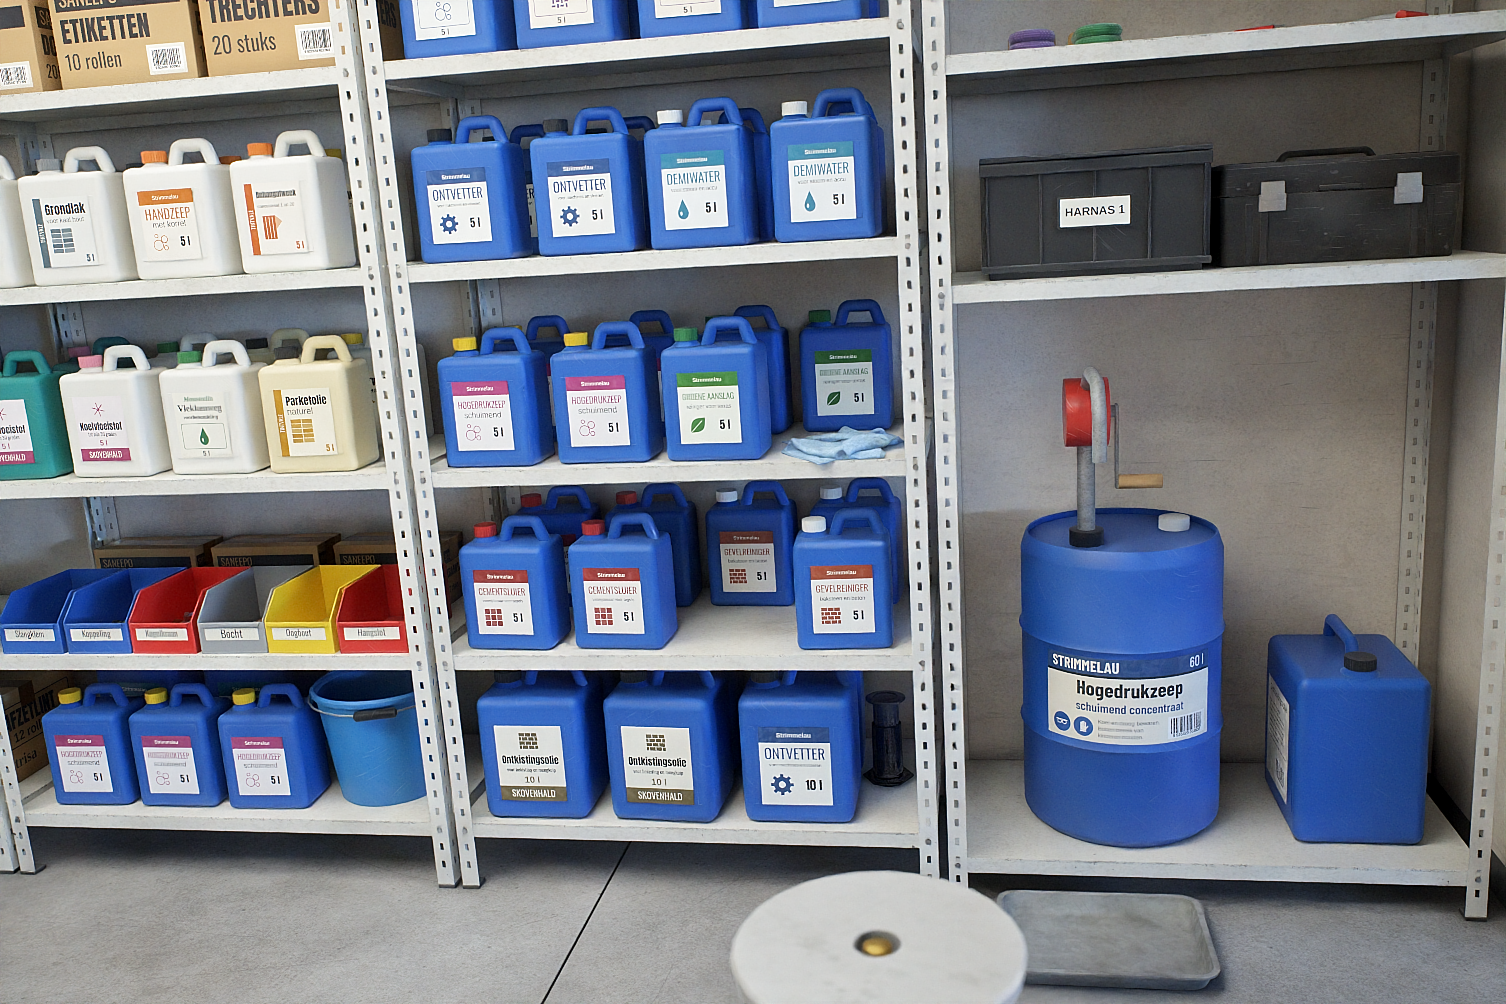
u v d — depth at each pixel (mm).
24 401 2681
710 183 2334
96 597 2864
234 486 2607
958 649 2426
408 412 2504
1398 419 2651
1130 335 2702
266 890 2769
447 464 2601
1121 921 2442
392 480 2542
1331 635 2641
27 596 2874
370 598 2800
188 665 2719
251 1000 2368
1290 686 2486
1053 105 2626
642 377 2452
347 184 2744
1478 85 2450
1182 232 2274
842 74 2681
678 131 2330
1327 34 2094
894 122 2233
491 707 2643
